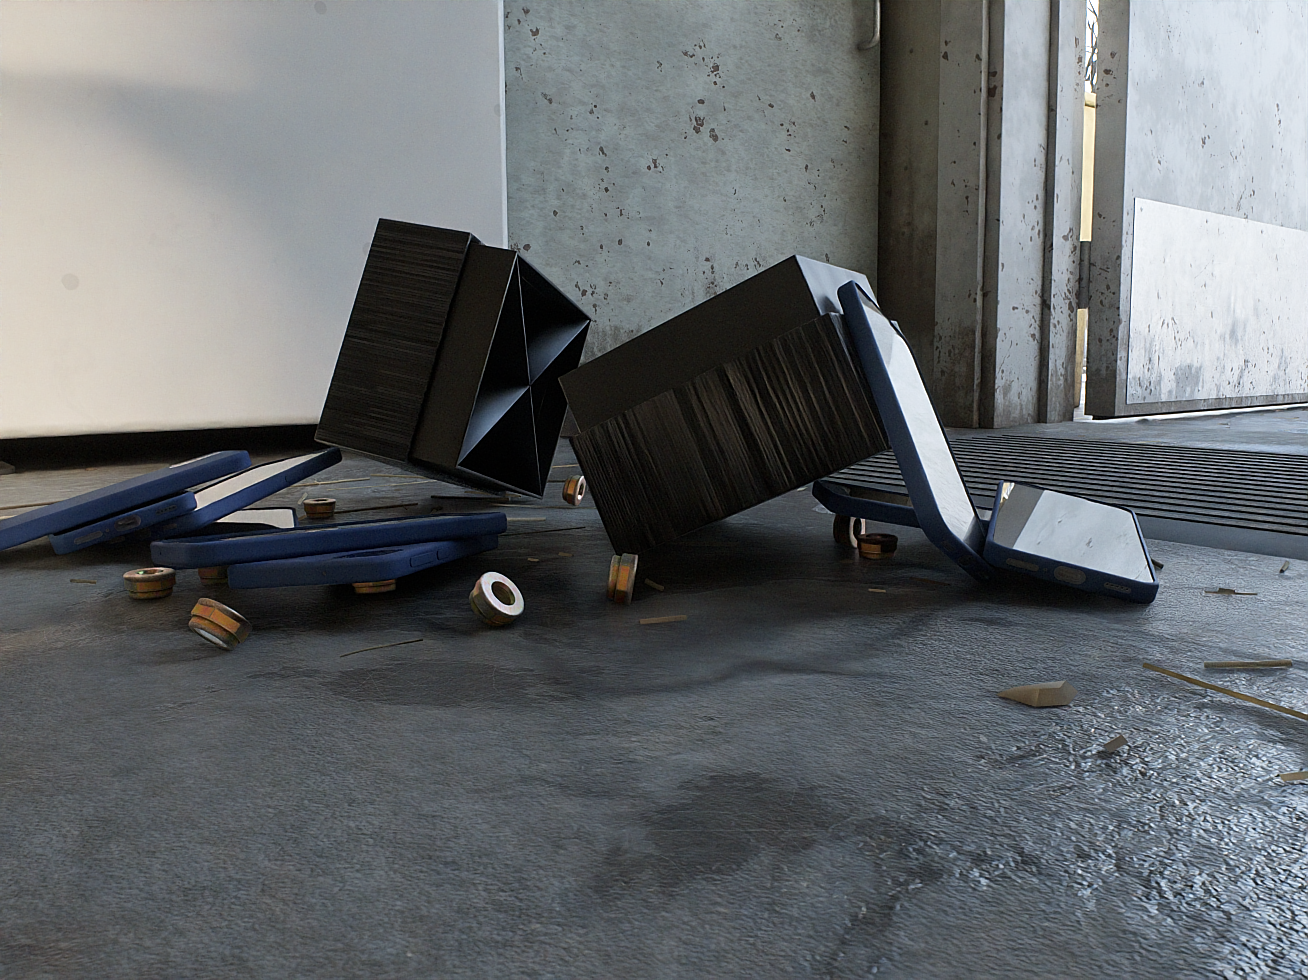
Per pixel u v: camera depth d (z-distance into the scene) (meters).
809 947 0.186
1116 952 0.182
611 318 1.301
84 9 0.883
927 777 0.261
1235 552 0.550
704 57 1.346
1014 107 1.424
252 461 1.076
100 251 0.911
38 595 0.467
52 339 0.896
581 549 0.574
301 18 0.992
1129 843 0.224
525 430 0.739
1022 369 1.491
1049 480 0.828
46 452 1.202
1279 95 1.803
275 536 0.432
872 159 1.547
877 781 0.259
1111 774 0.261
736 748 0.282
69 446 1.284
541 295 0.747
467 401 0.646
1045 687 0.315
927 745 0.283
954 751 0.278
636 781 0.260
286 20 0.984
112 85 0.902
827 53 1.473
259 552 0.427
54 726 0.299
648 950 0.186
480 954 0.184
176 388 0.960
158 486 0.562
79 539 0.523
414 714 0.310
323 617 0.427
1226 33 1.657
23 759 0.274
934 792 0.252
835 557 0.546
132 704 0.319
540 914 0.198
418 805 0.247
